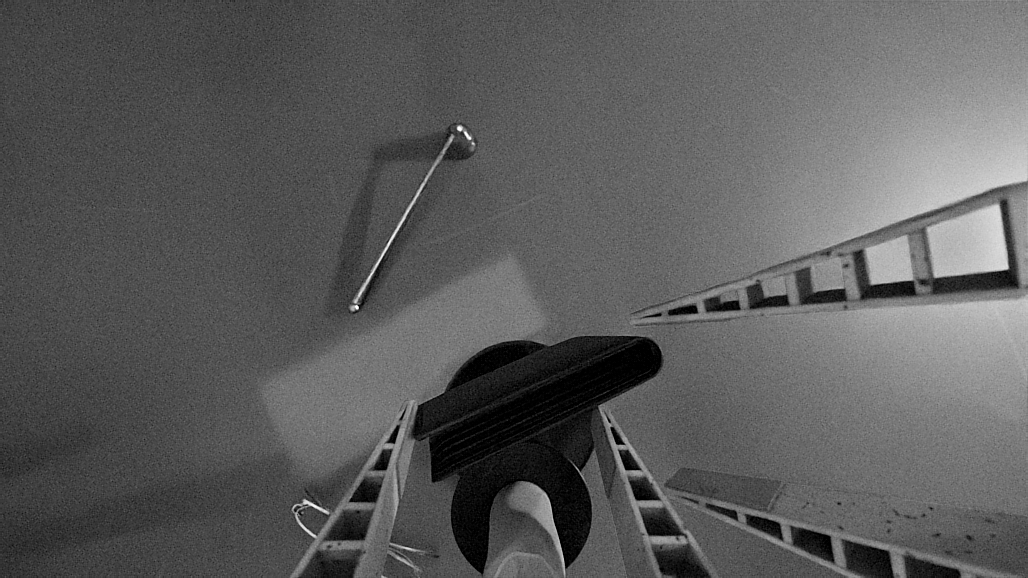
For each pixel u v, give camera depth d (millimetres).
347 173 464
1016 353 480
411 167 467
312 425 447
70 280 447
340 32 473
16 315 443
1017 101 498
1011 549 105
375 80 471
